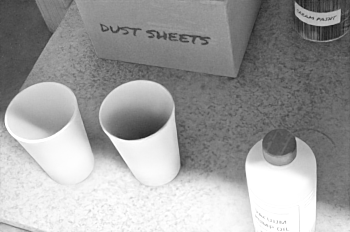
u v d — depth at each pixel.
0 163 0.912
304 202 0.675
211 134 0.883
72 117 0.774
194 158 0.865
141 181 0.849
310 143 0.850
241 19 0.903
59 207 0.855
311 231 0.750
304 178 0.648
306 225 0.722
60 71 0.995
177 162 0.839
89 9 0.904
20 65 1.291
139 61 0.970
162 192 0.843
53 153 0.793
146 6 0.861
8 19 1.375
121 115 0.817
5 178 0.896
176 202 0.831
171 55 0.933
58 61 1.008
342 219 0.781
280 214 0.683
